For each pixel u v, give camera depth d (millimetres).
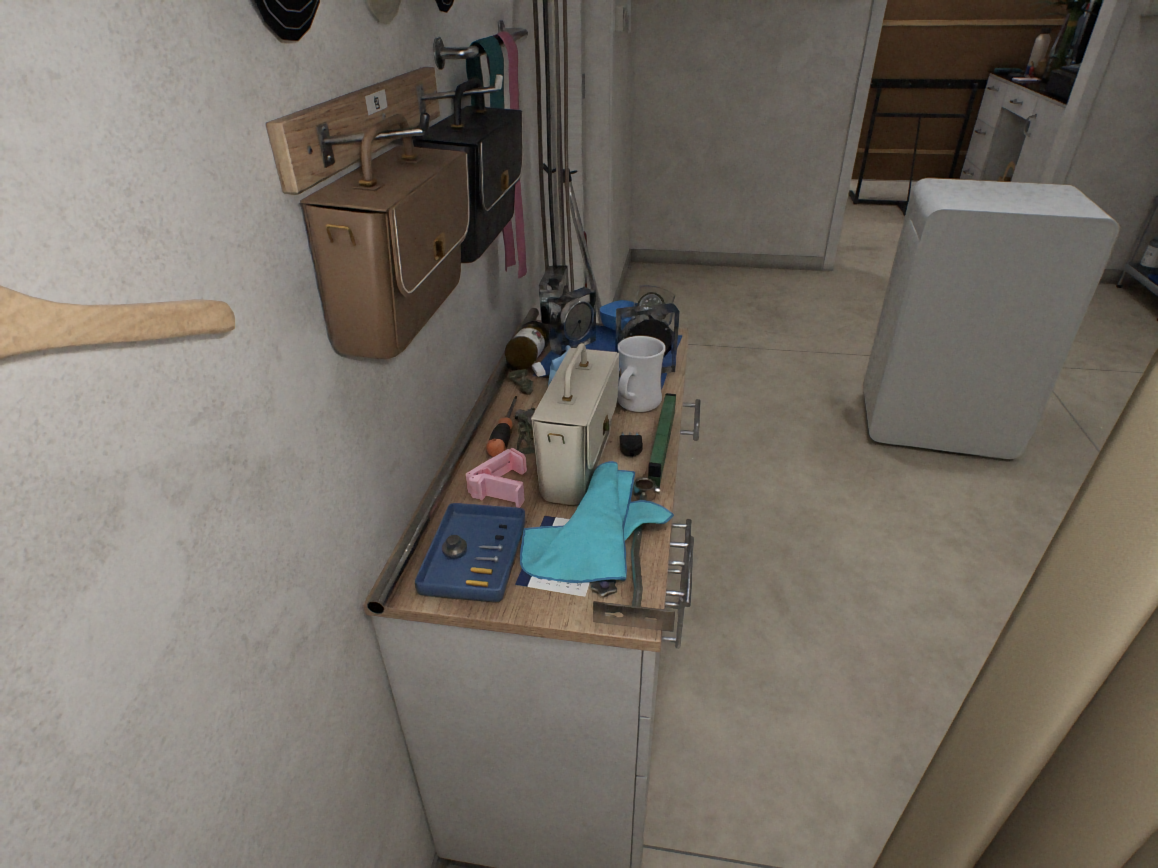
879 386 2464
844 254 4264
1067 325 2175
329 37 738
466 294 1252
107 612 509
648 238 4120
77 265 460
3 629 430
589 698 974
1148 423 489
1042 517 2241
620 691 953
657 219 4048
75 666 485
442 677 1005
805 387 2944
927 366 2367
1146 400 495
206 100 566
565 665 941
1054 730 574
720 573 2056
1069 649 555
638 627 888
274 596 723
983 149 4531
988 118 4492
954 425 2459
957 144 4807
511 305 1569
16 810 449
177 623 583
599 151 2944
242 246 625
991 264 2137
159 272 531
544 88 1709
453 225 793
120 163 487
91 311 403
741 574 2051
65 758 483
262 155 643
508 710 1024
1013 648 647
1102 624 518
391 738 1073
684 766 1564
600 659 921
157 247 527
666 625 877
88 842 509
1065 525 583
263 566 699
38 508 447
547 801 1155
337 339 708
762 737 1620
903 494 2347
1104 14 3229
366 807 1001
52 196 439
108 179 479
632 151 3859
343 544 864
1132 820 611
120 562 517
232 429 633
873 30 3351
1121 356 3132
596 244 3175
